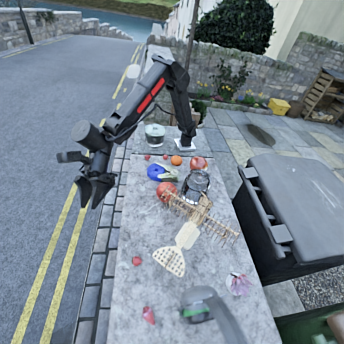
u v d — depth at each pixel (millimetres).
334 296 1314
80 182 444
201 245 507
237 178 2191
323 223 530
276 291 1280
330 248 464
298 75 3990
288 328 532
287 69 3869
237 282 406
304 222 532
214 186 699
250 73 3858
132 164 710
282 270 602
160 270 437
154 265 444
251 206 777
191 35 2879
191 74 3742
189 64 3590
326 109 4767
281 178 668
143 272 427
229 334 217
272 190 647
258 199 652
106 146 453
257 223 724
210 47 3390
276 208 599
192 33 2853
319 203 599
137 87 461
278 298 1245
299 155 2942
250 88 4123
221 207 627
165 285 414
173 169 663
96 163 432
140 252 462
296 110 4179
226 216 602
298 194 612
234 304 407
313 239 492
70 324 948
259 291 438
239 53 3530
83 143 399
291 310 1195
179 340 341
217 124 3221
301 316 639
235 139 2937
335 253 456
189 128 736
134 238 488
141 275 421
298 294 1290
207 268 461
